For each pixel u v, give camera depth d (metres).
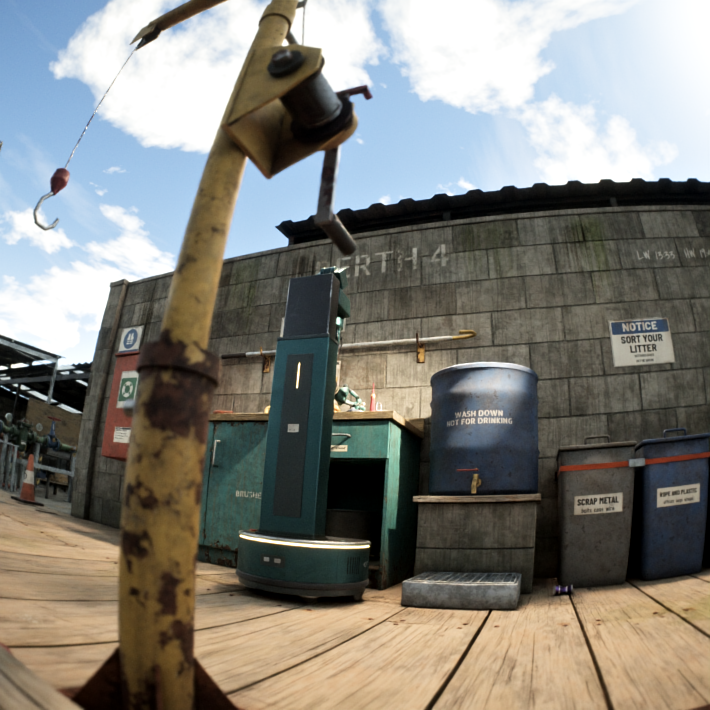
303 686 0.719
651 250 2.611
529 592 1.798
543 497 2.445
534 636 1.072
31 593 0.906
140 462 0.512
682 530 1.684
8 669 0.247
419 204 3.326
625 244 2.696
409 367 3.002
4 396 12.837
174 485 0.513
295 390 1.890
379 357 3.101
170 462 0.517
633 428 2.355
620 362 2.498
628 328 2.535
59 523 2.765
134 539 0.482
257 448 2.478
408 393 2.948
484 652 0.964
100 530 3.014
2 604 0.725
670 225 2.598
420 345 2.976
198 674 0.485
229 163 0.677
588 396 2.521
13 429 4.916
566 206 3.159
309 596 1.554
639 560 1.825
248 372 3.447
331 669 0.838
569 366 2.620
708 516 1.770
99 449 3.820
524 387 2.197
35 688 0.237
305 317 2.006
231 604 1.409
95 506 3.639
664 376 2.364
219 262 0.643
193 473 0.537
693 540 1.642
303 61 0.630
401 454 2.408
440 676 0.795
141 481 0.504
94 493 3.688
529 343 2.764
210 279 0.623
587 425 2.473
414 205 3.397
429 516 2.089
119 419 3.353
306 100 0.671
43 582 1.064
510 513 1.957
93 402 3.953
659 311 2.484
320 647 1.010
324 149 0.762
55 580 1.139
